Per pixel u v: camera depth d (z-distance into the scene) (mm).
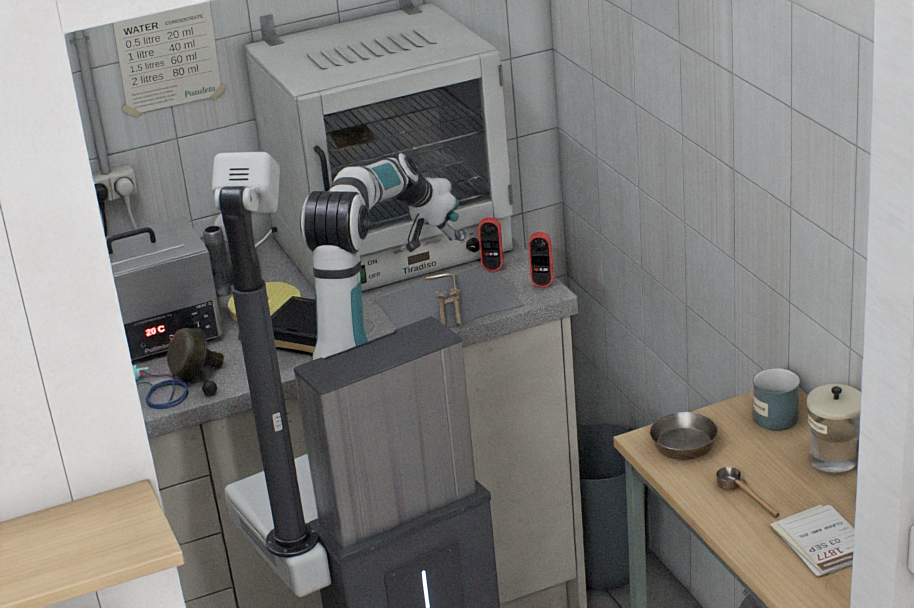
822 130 2841
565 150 3925
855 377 2955
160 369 3269
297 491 2676
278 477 2642
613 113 3620
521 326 3361
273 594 3447
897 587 2233
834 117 2794
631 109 3530
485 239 3477
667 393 3746
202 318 3307
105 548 1574
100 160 3484
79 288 1557
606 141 3694
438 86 3322
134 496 1648
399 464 2685
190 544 3310
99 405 1619
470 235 3527
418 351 2630
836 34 2719
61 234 1527
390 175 2999
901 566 2217
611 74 3576
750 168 3116
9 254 1514
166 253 3248
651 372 3799
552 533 3689
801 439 2990
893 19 1892
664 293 3622
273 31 3538
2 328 1542
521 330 3415
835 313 2963
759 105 3021
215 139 3591
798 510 2805
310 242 2720
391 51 3382
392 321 3359
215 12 3468
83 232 1535
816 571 2650
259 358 2534
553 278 3463
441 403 2683
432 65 3312
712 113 3198
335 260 2720
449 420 2706
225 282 3502
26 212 1504
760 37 2952
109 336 1592
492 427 3492
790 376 3042
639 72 3447
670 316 3624
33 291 1539
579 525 3712
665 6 3259
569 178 3948
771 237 3111
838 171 2828
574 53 3728
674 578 3981
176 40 3456
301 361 3251
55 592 1523
